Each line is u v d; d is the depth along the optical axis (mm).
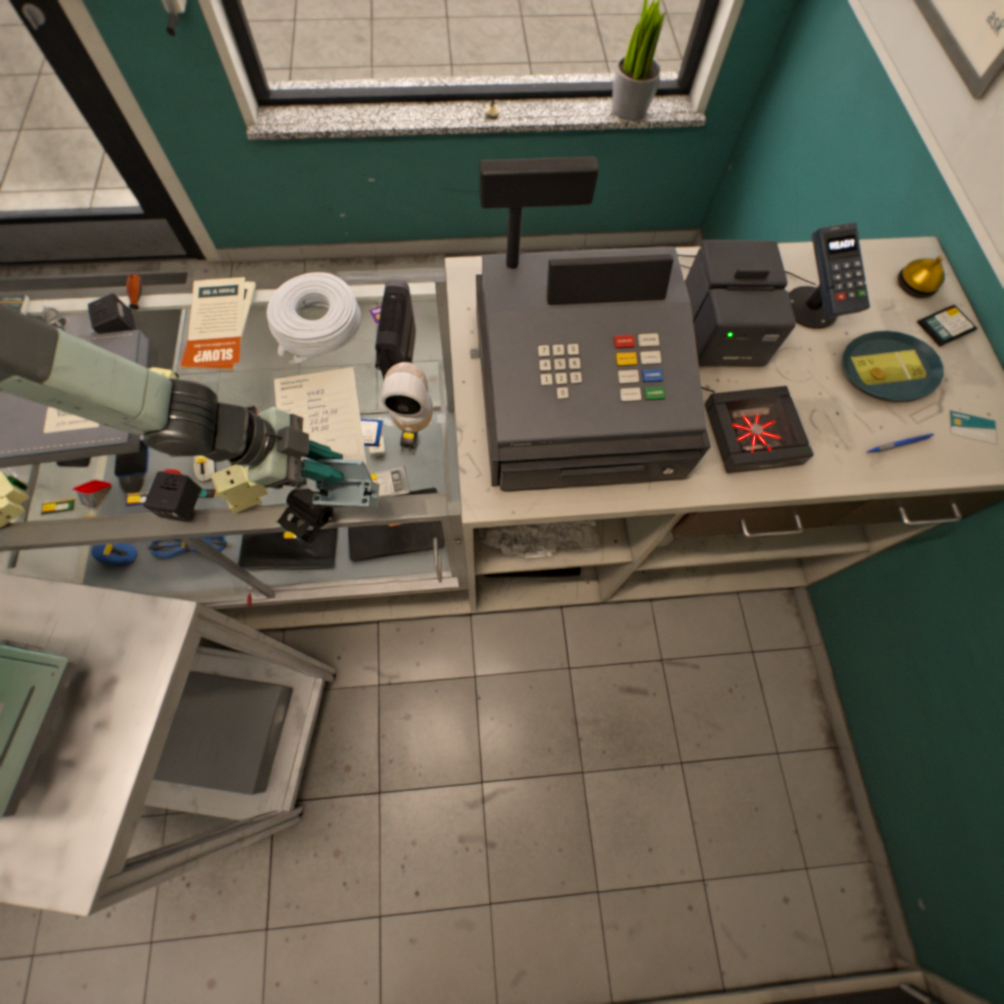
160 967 1498
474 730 1742
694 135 2080
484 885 1589
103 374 569
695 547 1525
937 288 1190
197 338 1108
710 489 1026
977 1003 1293
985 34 1131
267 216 2235
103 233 2264
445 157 2074
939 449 1072
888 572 1503
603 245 2505
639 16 3181
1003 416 1104
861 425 1087
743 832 1658
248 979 1494
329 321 1075
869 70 1449
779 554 1524
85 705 847
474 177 2158
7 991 1470
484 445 1046
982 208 1171
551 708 1772
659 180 2240
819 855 1641
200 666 1646
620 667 1826
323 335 1060
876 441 1074
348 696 1768
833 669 1764
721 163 2195
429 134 1991
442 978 1506
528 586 1808
